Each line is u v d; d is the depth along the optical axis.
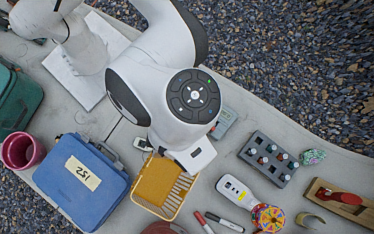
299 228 0.716
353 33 1.421
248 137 0.793
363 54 1.388
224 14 1.609
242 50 1.555
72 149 0.796
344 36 1.423
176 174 0.714
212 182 0.801
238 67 1.546
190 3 1.678
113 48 0.932
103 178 0.758
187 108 0.281
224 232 0.772
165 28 0.338
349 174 0.708
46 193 0.799
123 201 0.861
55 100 0.980
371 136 1.330
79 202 0.766
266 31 1.523
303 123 1.401
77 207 0.765
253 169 0.776
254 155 0.749
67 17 0.711
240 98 0.815
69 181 0.783
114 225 0.858
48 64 0.991
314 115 1.393
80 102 0.934
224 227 0.774
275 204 0.745
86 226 0.751
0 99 0.792
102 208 0.746
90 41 0.798
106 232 0.861
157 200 0.711
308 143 0.742
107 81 0.352
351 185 0.704
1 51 1.081
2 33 1.096
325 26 1.449
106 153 0.900
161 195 0.711
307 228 0.711
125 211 0.855
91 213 0.752
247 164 0.783
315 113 1.386
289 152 0.754
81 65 0.883
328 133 1.359
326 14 1.453
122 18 1.789
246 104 0.807
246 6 1.571
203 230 0.788
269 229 0.629
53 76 0.997
